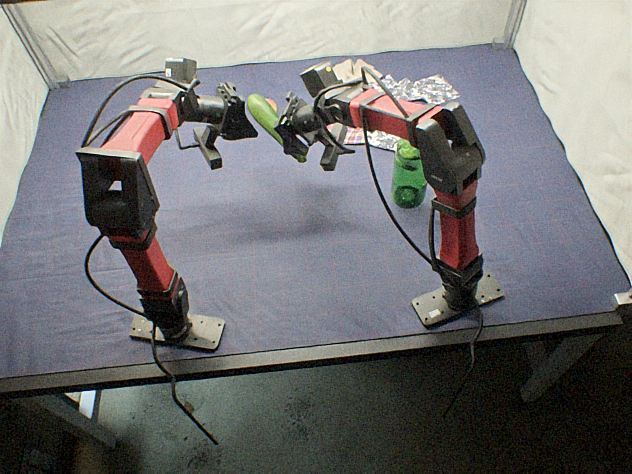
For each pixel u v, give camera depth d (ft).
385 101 3.007
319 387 5.826
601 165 4.005
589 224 4.085
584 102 4.170
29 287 3.871
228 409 5.706
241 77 5.208
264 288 3.824
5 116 4.323
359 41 5.239
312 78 3.332
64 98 5.099
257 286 3.835
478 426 5.539
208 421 5.635
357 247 4.011
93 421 4.989
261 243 4.052
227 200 4.305
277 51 5.237
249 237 4.087
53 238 4.125
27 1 1.384
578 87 4.206
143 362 3.516
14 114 4.471
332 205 4.250
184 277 3.892
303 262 3.945
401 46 5.360
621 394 5.690
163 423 5.631
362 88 3.220
